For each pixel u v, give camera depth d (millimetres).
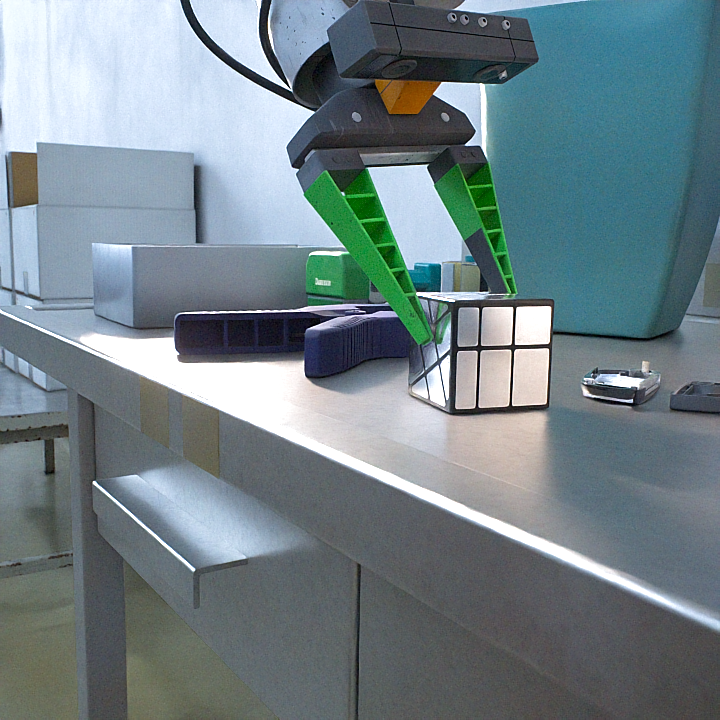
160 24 2341
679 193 689
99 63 2821
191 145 2215
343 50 411
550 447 363
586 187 727
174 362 553
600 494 297
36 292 2020
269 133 1849
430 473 306
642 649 211
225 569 525
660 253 709
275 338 650
